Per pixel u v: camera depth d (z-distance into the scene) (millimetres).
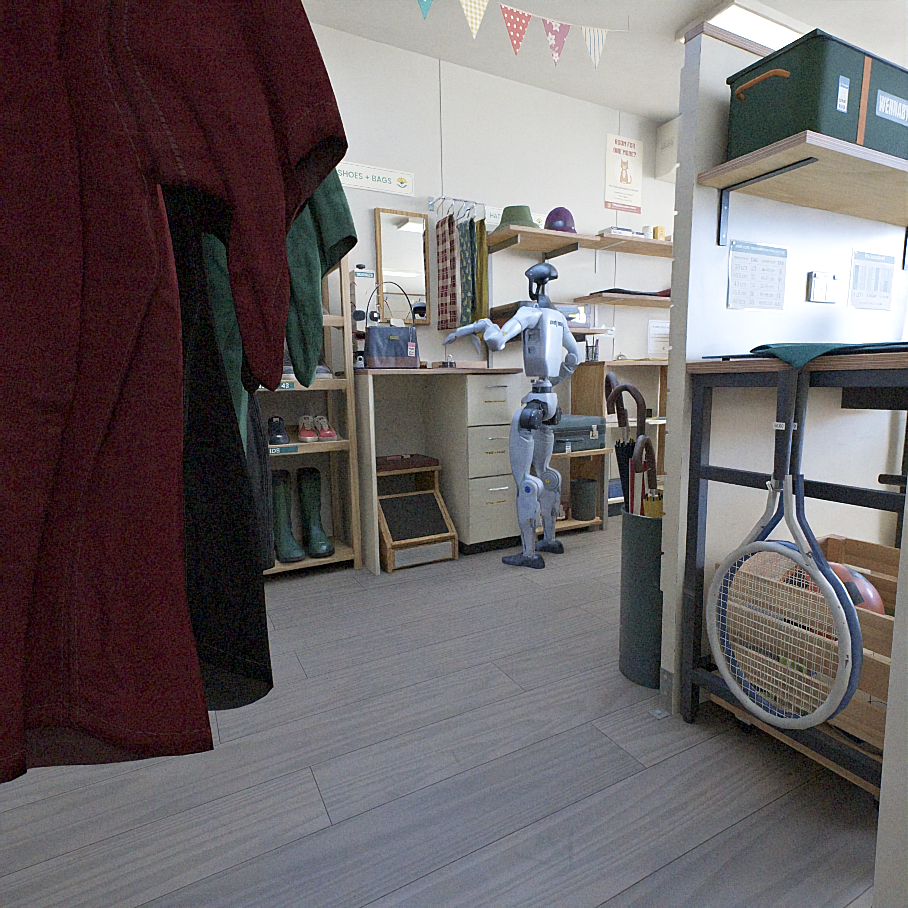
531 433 2566
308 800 1100
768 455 1415
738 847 978
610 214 3332
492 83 2868
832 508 1583
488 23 2459
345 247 474
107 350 294
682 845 983
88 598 314
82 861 979
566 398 3335
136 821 1061
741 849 974
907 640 648
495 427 2535
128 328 292
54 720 328
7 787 1163
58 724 327
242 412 465
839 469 1577
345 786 1135
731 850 972
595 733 1287
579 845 984
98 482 308
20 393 300
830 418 1526
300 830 1028
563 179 3143
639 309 3531
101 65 275
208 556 395
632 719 1337
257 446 684
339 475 2717
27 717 331
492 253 2926
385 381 2737
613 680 1507
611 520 3176
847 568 1255
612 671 1553
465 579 2281
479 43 2600
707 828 1019
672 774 1154
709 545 1345
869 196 1304
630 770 1166
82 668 320
